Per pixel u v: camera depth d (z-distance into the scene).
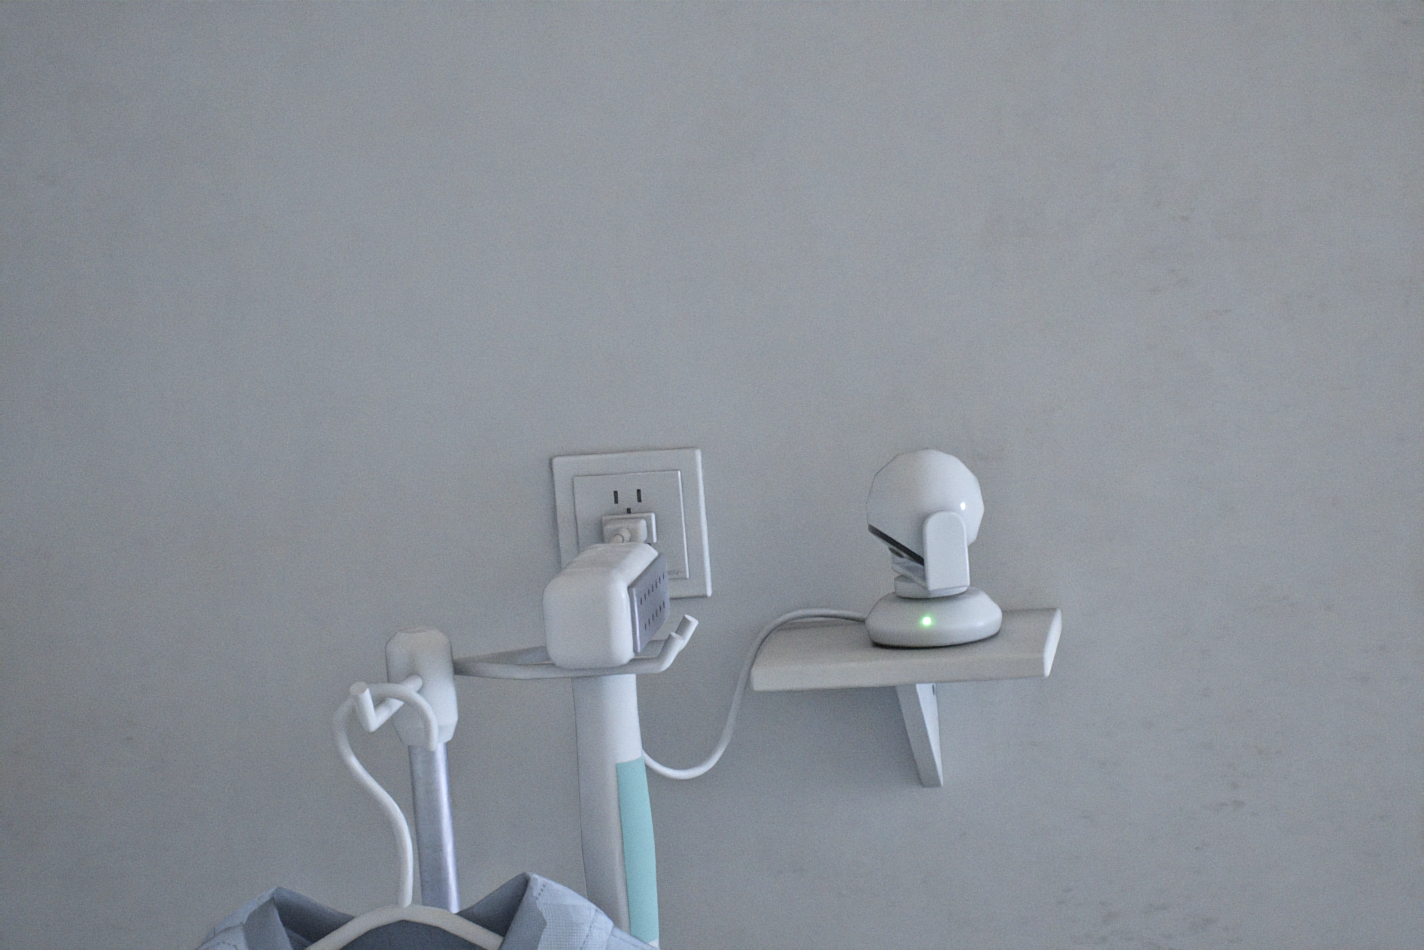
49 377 2.224
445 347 2.189
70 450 2.229
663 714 2.201
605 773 1.949
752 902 2.209
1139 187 2.121
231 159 2.191
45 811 2.261
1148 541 2.148
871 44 2.131
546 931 1.862
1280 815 2.159
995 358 2.146
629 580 1.910
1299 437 2.128
